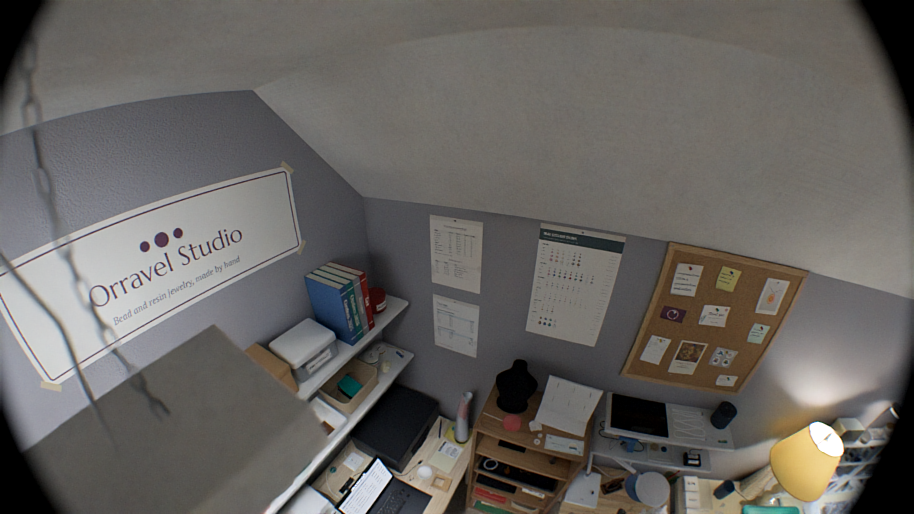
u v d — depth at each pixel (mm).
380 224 1228
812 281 515
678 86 332
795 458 491
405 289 1311
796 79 200
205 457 143
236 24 237
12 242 173
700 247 691
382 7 279
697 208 560
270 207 817
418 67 488
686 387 846
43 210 236
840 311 462
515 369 1024
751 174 392
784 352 619
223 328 709
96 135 321
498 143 636
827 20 79
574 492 1062
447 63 462
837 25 74
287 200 873
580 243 877
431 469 1224
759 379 694
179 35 207
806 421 592
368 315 1045
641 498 751
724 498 776
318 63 519
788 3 96
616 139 492
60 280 282
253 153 723
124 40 154
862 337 406
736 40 210
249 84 583
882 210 208
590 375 1044
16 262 182
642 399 953
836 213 312
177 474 122
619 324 914
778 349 631
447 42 418
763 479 674
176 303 567
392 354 1386
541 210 856
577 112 472
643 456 869
